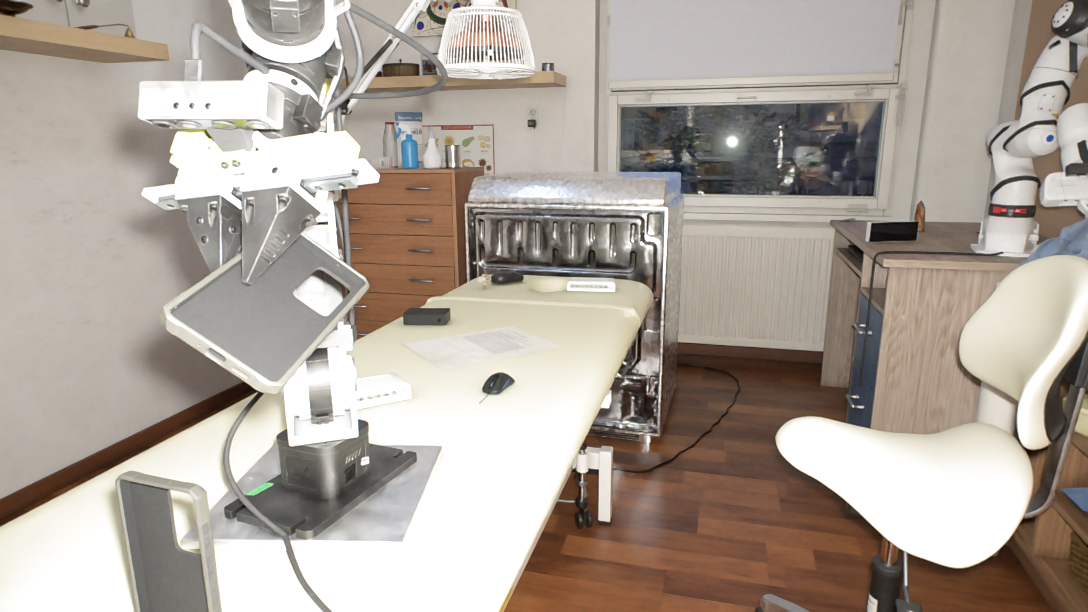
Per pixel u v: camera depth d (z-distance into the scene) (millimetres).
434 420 1073
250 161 488
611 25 3255
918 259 1934
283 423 1065
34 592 663
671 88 3297
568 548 1872
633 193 2333
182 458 947
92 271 2297
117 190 2374
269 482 830
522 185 2461
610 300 1897
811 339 3297
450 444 986
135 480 533
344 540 724
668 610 1620
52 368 2178
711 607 1629
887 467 1136
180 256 2666
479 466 918
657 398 2469
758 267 3284
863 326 2242
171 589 563
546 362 1357
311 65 536
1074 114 1712
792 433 1224
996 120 2936
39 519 794
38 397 2139
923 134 3039
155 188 532
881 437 1201
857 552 1845
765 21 3079
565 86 3321
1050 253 1663
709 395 3009
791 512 2048
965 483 1075
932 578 1733
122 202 2396
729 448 2482
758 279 3297
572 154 3411
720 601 1651
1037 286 1114
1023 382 1003
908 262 1927
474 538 755
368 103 3632
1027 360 1038
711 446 2500
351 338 768
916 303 1958
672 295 2605
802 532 1942
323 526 741
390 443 991
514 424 1056
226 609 637
